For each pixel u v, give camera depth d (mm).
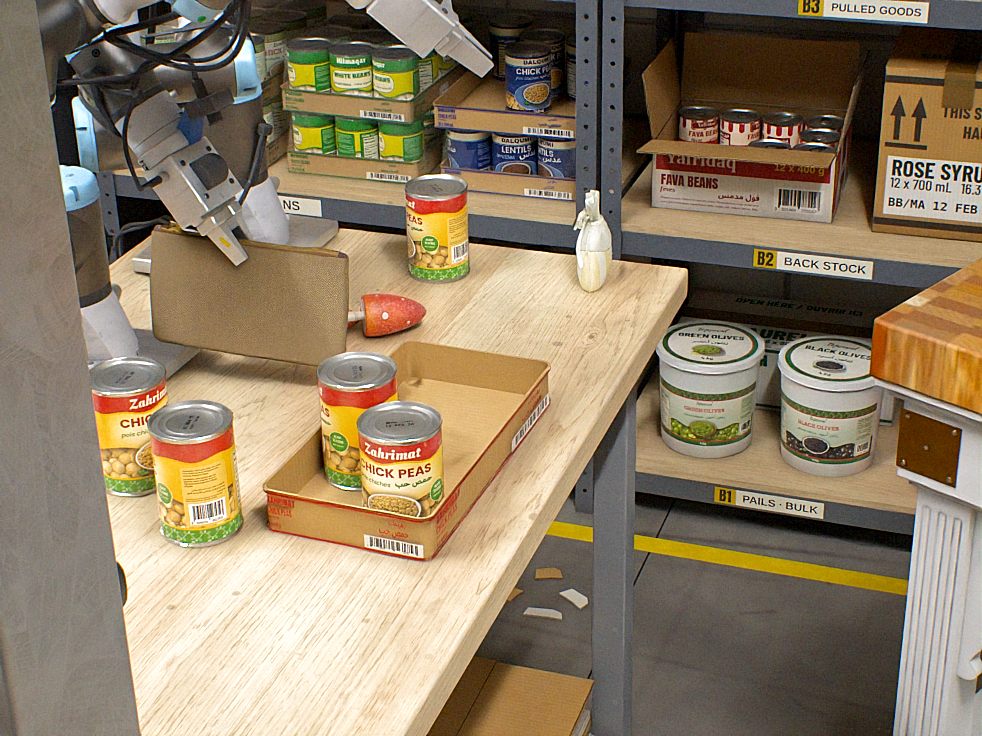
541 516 1569
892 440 3242
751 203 2979
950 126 2791
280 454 1663
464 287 2010
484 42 3519
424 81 3168
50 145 606
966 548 1957
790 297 3541
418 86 3114
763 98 3142
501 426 1612
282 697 1323
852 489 3085
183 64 1608
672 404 3178
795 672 2803
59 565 648
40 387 620
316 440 1613
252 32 3245
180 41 1797
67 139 3300
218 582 1467
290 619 1416
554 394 1764
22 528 621
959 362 1816
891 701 2731
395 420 1492
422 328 1912
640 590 3022
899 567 3071
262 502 1584
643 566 3091
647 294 1982
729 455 3199
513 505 1570
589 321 1919
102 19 1566
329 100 3142
